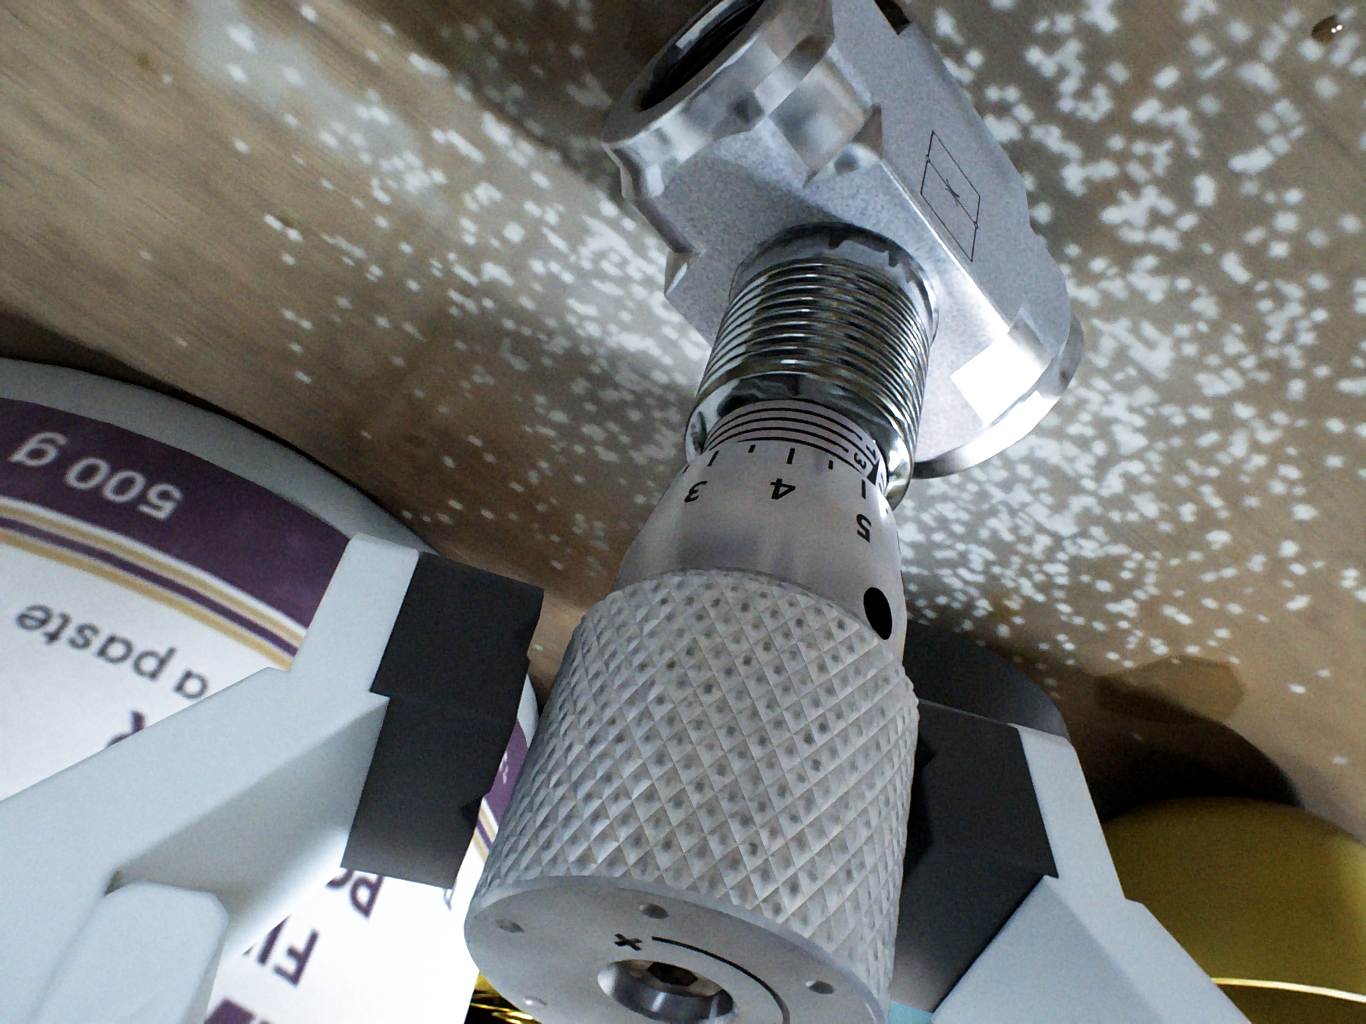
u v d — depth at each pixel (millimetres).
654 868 67
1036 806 90
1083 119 135
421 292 174
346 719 74
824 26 112
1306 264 142
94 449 187
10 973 55
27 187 176
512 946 76
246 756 69
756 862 68
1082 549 181
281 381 193
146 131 165
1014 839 86
